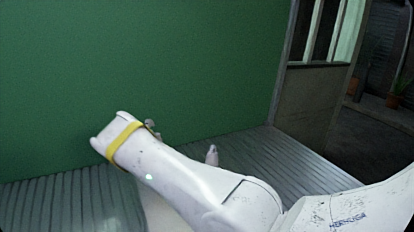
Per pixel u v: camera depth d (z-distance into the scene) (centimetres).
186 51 77.0
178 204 28.3
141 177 33.3
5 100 54.3
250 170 81.8
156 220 58.5
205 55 81.6
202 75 84.9
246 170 81.5
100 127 73.3
